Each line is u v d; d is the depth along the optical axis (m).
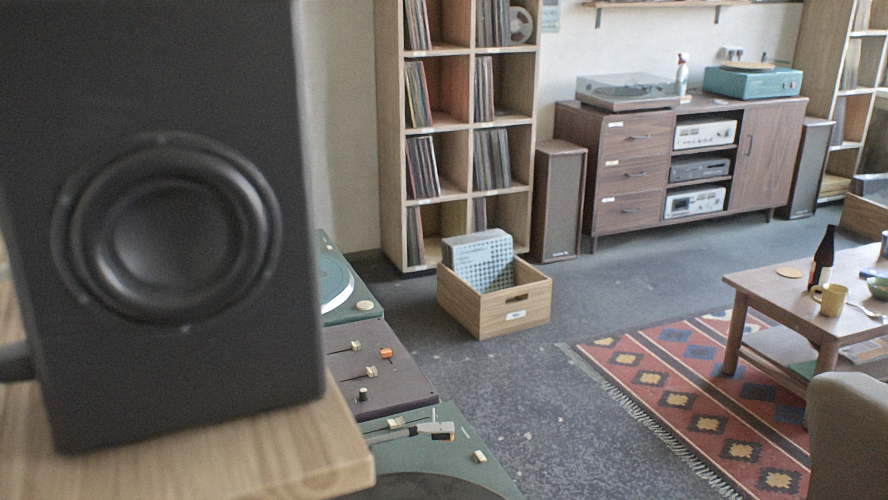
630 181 3.841
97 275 0.388
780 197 4.370
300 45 0.397
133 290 0.403
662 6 4.074
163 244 0.416
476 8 3.273
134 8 0.356
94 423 0.425
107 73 0.361
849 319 2.384
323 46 3.379
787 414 2.585
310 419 0.472
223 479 0.417
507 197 3.952
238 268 0.421
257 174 0.409
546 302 3.178
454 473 0.863
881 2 4.388
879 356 2.657
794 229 4.383
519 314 3.126
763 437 2.459
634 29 4.053
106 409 0.425
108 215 0.387
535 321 3.187
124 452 0.439
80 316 0.399
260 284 0.434
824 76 4.429
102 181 0.373
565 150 3.657
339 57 3.428
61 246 0.380
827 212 4.685
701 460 2.343
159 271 0.416
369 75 3.520
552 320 3.251
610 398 2.678
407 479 0.823
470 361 2.914
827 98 4.432
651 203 3.959
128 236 0.403
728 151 4.151
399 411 1.001
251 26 0.381
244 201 0.406
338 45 3.406
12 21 0.337
